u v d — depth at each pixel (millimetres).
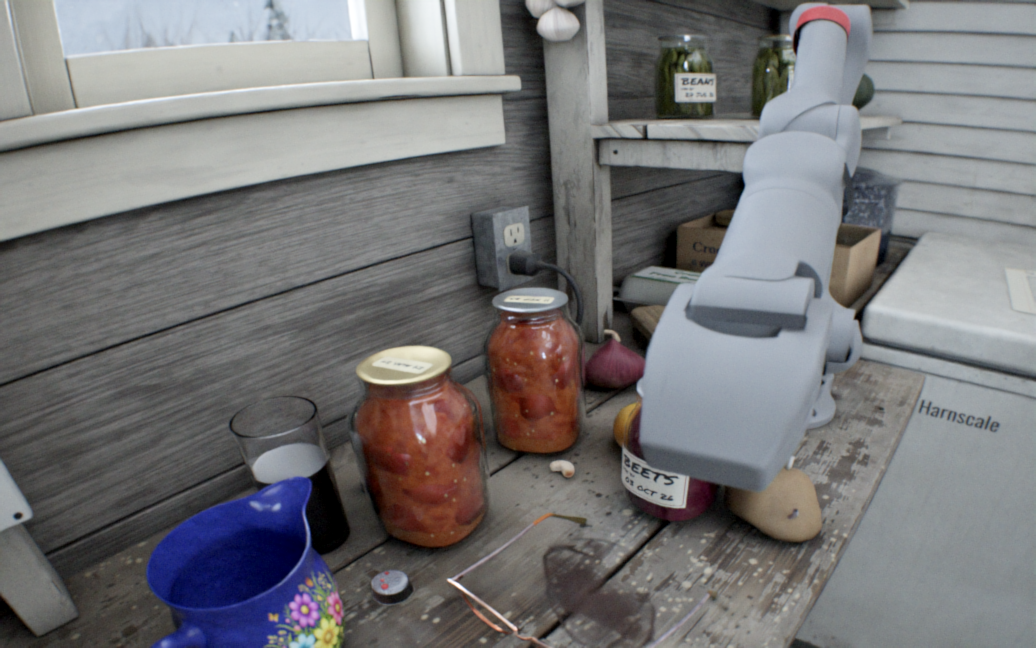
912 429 790
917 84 1105
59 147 370
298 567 300
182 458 529
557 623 394
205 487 554
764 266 307
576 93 678
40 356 413
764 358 275
